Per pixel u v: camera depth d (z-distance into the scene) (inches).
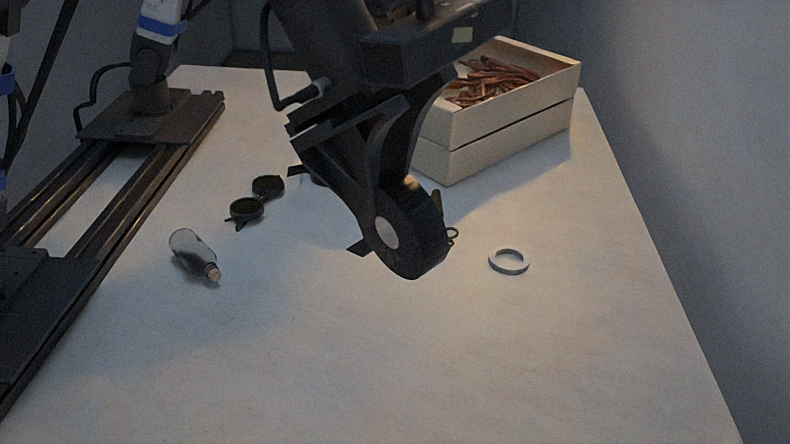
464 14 14.13
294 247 34.77
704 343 34.46
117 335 28.84
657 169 43.64
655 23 46.30
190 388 26.42
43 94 75.12
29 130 73.02
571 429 25.25
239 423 25.04
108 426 24.75
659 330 30.13
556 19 86.83
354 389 26.63
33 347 25.64
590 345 29.17
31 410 25.27
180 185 39.82
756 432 28.59
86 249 31.92
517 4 131.76
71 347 28.15
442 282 32.63
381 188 17.45
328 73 16.05
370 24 16.23
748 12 32.31
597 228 37.15
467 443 24.57
